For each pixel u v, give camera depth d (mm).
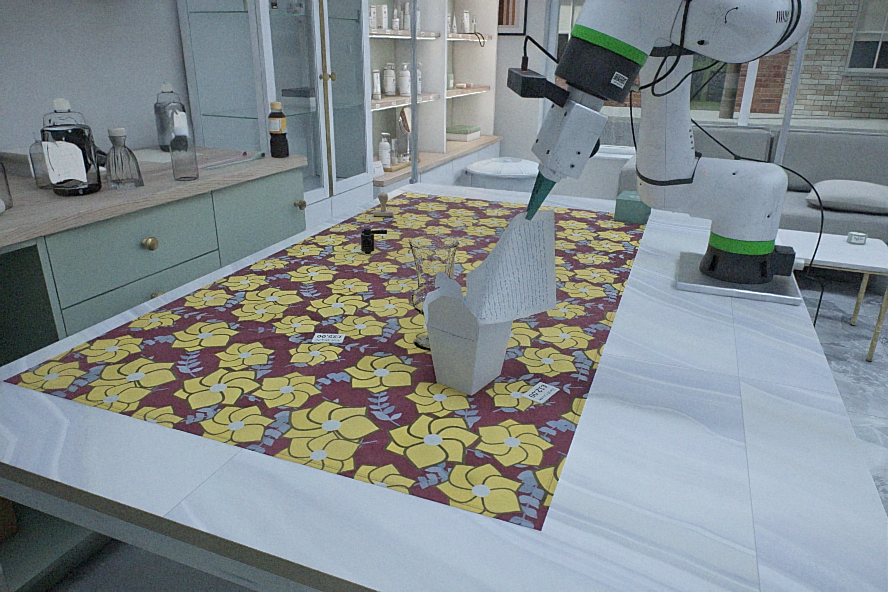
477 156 4128
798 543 673
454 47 4391
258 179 1854
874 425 2173
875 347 2593
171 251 1590
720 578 627
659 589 613
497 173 3643
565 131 793
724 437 855
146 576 1227
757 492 750
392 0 3528
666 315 1246
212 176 1689
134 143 2134
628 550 661
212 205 1697
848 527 696
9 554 1429
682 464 799
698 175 1361
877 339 2579
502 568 636
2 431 850
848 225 3160
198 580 1219
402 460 798
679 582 622
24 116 1782
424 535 678
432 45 3544
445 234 1764
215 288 1354
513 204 2111
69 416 886
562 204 2124
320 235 1741
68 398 929
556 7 4281
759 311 1271
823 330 2909
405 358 1060
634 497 739
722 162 1360
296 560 643
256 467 784
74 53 1890
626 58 839
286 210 2002
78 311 1373
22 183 1578
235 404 918
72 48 1882
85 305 1386
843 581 625
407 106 3726
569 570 634
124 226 1449
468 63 4388
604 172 4389
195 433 849
